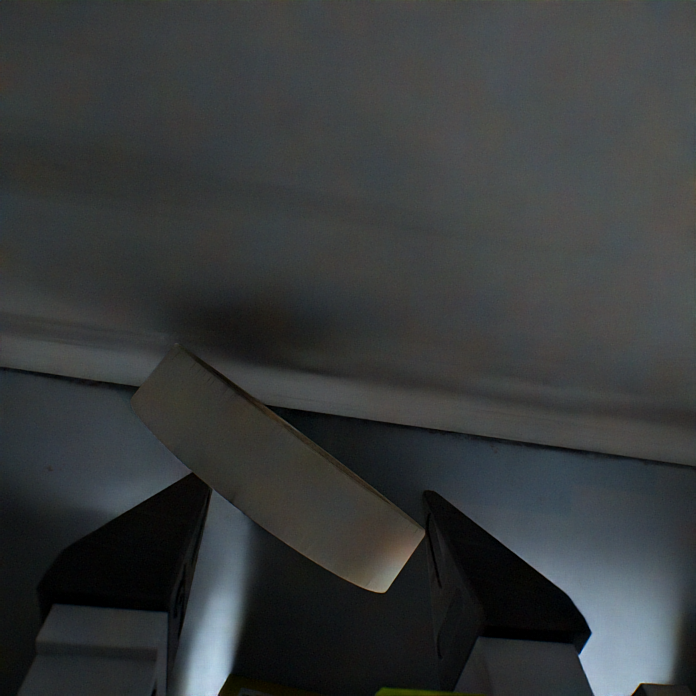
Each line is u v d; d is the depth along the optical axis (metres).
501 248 0.101
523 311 0.136
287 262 0.126
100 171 0.094
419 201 0.088
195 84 0.067
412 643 0.239
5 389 0.261
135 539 0.126
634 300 0.118
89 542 0.122
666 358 0.160
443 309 0.144
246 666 0.238
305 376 0.307
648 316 0.127
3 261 0.160
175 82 0.067
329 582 0.244
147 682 0.103
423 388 0.287
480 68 0.058
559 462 0.253
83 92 0.072
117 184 0.098
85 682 0.101
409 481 0.252
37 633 0.241
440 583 0.150
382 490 0.251
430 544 0.163
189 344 0.257
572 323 0.140
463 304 0.138
